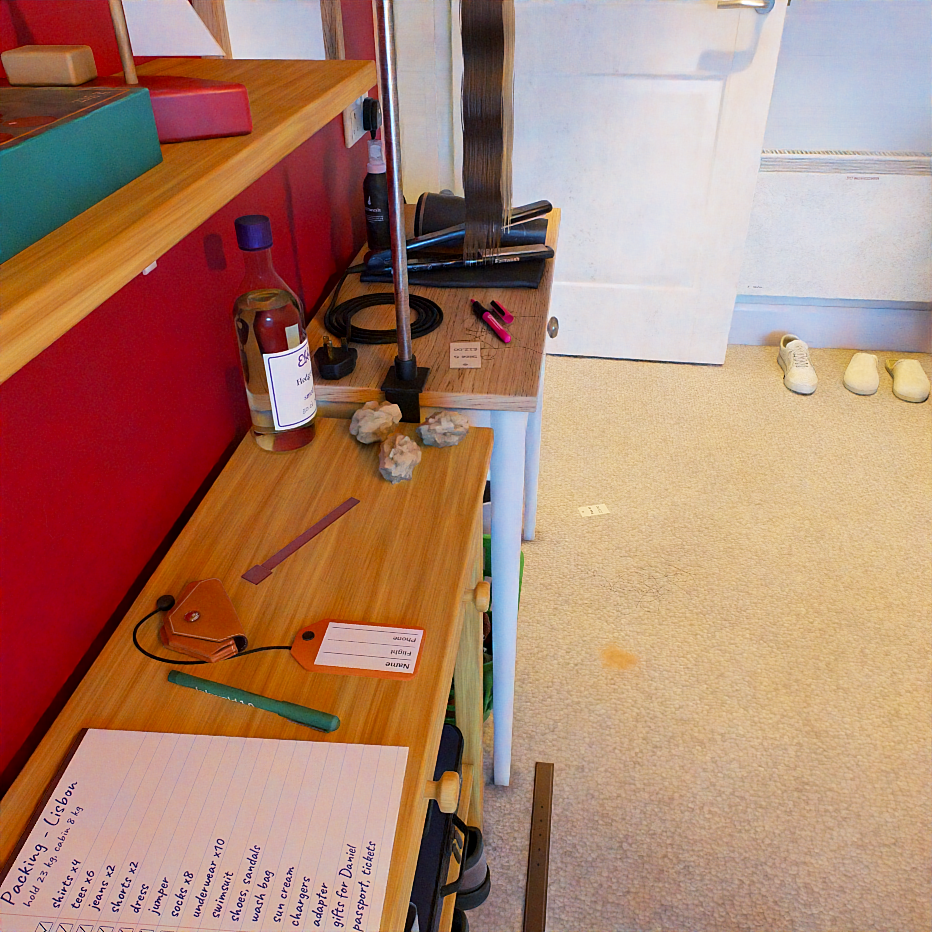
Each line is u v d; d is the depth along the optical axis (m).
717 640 1.677
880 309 2.686
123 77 0.490
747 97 2.224
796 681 1.587
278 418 0.871
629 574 1.846
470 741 1.185
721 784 1.403
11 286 0.293
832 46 2.305
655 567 1.864
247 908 0.488
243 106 0.474
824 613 1.738
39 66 0.458
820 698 1.552
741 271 2.593
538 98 2.312
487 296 1.209
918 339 2.714
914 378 2.469
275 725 0.603
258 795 0.550
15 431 0.586
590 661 1.635
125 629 0.685
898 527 1.973
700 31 2.158
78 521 0.670
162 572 0.743
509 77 0.997
